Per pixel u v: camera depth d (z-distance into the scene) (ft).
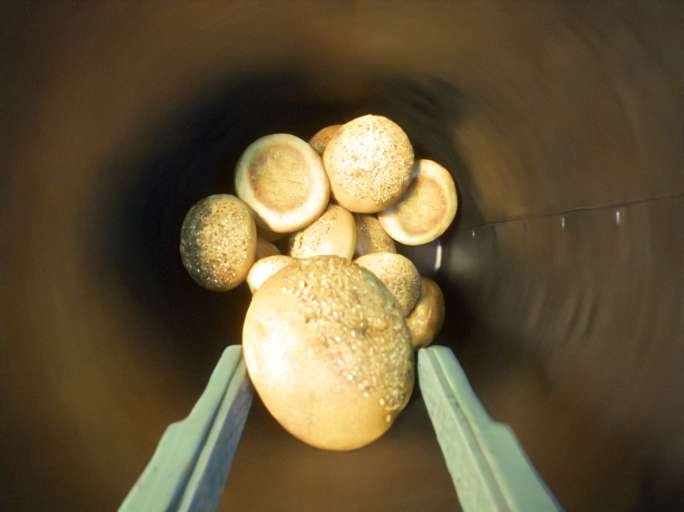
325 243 0.721
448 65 0.618
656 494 0.351
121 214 0.600
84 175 0.512
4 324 0.405
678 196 0.405
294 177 0.732
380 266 0.732
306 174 0.734
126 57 0.481
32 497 0.356
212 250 0.638
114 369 0.524
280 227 0.724
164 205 0.712
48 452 0.391
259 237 0.823
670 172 0.410
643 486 0.363
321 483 0.557
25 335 0.424
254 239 0.672
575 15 0.421
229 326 0.887
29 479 0.363
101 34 0.436
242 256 0.654
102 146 0.525
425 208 0.853
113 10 0.426
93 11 0.411
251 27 0.566
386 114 0.859
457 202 0.867
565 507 0.401
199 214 0.657
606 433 0.423
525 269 0.678
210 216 0.647
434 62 0.629
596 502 0.384
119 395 0.508
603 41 0.417
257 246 0.774
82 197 0.517
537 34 0.472
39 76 0.406
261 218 0.716
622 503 0.367
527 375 0.576
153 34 0.485
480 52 0.556
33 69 0.397
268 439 0.631
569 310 0.554
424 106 0.760
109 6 0.420
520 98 0.567
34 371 0.420
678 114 0.386
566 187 0.564
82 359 0.485
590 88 0.462
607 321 0.486
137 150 0.593
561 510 0.201
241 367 0.330
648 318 0.434
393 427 0.674
